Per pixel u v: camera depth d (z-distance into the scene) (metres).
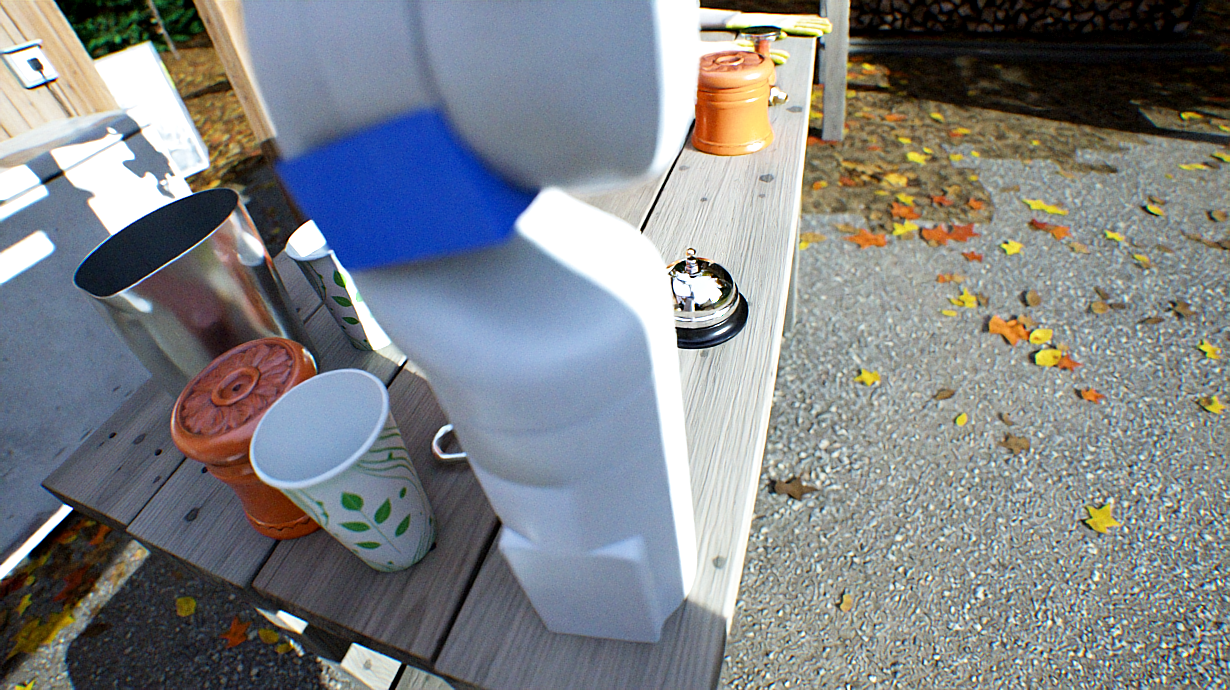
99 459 0.457
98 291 0.393
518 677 0.287
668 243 0.570
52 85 1.781
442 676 0.296
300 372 0.349
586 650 0.294
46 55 1.742
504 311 0.177
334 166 0.136
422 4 0.104
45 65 1.717
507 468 0.205
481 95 0.112
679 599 0.301
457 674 0.291
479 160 0.129
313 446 0.331
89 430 1.458
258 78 0.127
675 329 0.458
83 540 1.379
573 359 0.174
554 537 0.231
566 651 0.295
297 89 0.125
